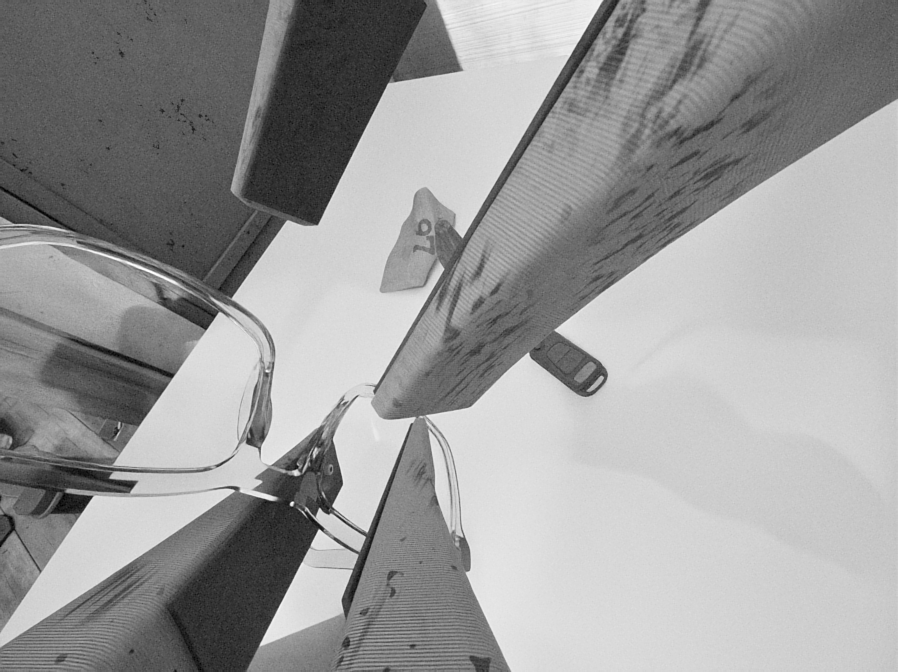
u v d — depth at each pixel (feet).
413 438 0.275
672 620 0.760
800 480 0.797
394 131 2.157
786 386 0.890
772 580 0.738
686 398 0.954
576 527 0.900
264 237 3.051
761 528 0.782
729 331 0.996
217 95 2.487
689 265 1.128
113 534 1.397
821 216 1.060
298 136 0.237
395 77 3.771
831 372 0.872
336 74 0.226
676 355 1.014
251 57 2.630
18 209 1.732
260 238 3.020
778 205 1.122
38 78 1.751
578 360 1.052
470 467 1.059
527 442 1.038
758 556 0.762
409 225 1.586
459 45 3.246
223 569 0.181
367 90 0.244
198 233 2.579
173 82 2.247
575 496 0.933
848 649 0.659
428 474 0.224
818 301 0.956
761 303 1.002
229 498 0.223
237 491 0.231
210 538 0.187
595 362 1.034
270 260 1.941
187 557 0.174
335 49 0.217
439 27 3.173
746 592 0.742
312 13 0.199
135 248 2.236
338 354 1.448
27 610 1.361
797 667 0.670
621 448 0.950
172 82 2.242
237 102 2.615
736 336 0.984
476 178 1.685
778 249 1.057
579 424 1.014
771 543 0.765
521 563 0.902
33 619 1.331
